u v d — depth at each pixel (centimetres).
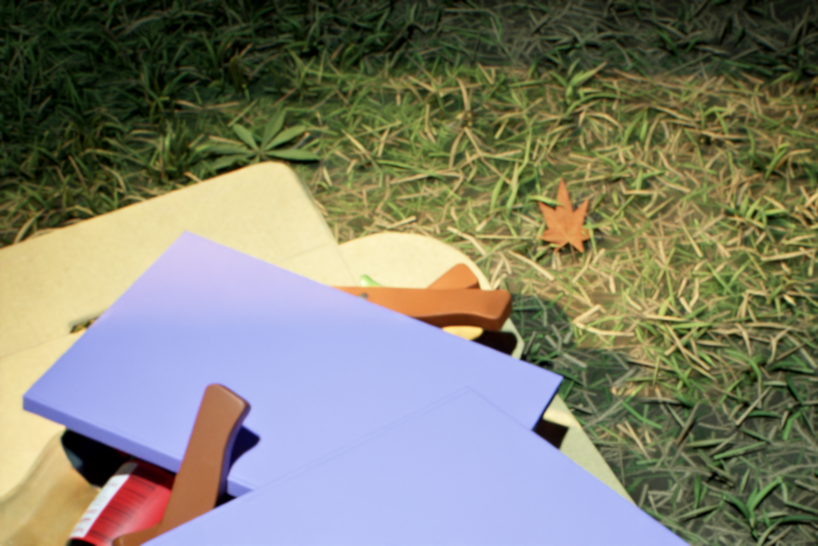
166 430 89.2
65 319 105.1
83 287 106.0
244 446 89.5
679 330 108.4
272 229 109.1
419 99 123.6
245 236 108.7
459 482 88.6
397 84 124.0
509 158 119.3
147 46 127.0
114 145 119.7
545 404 96.3
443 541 85.1
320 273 108.1
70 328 105.0
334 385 94.1
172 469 88.6
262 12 127.5
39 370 103.4
